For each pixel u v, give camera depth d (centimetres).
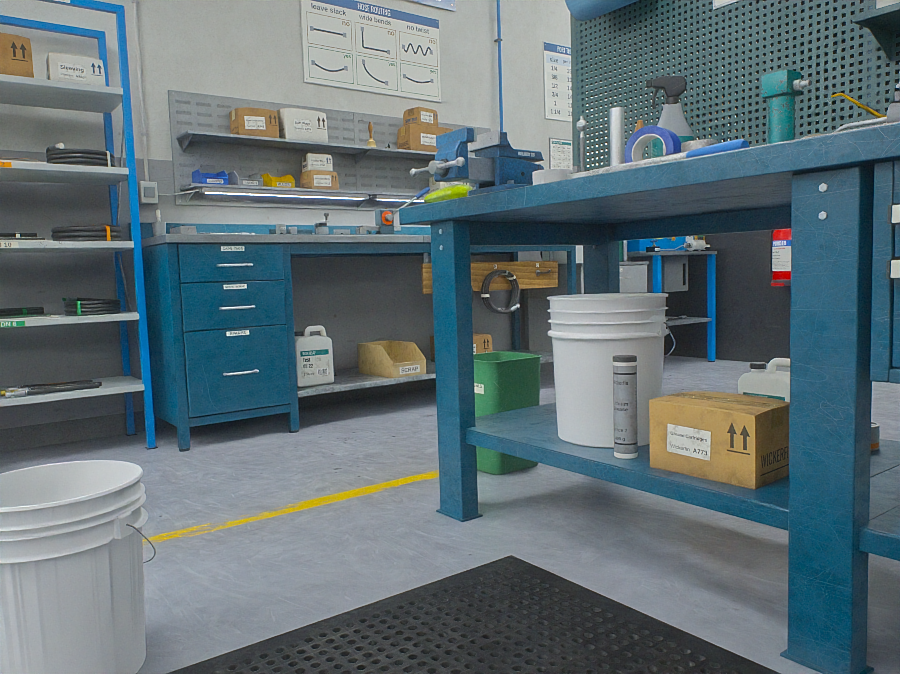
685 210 193.7
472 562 175.0
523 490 231.1
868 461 119.3
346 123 398.9
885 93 172.6
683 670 123.7
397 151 399.0
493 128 463.4
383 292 420.7
